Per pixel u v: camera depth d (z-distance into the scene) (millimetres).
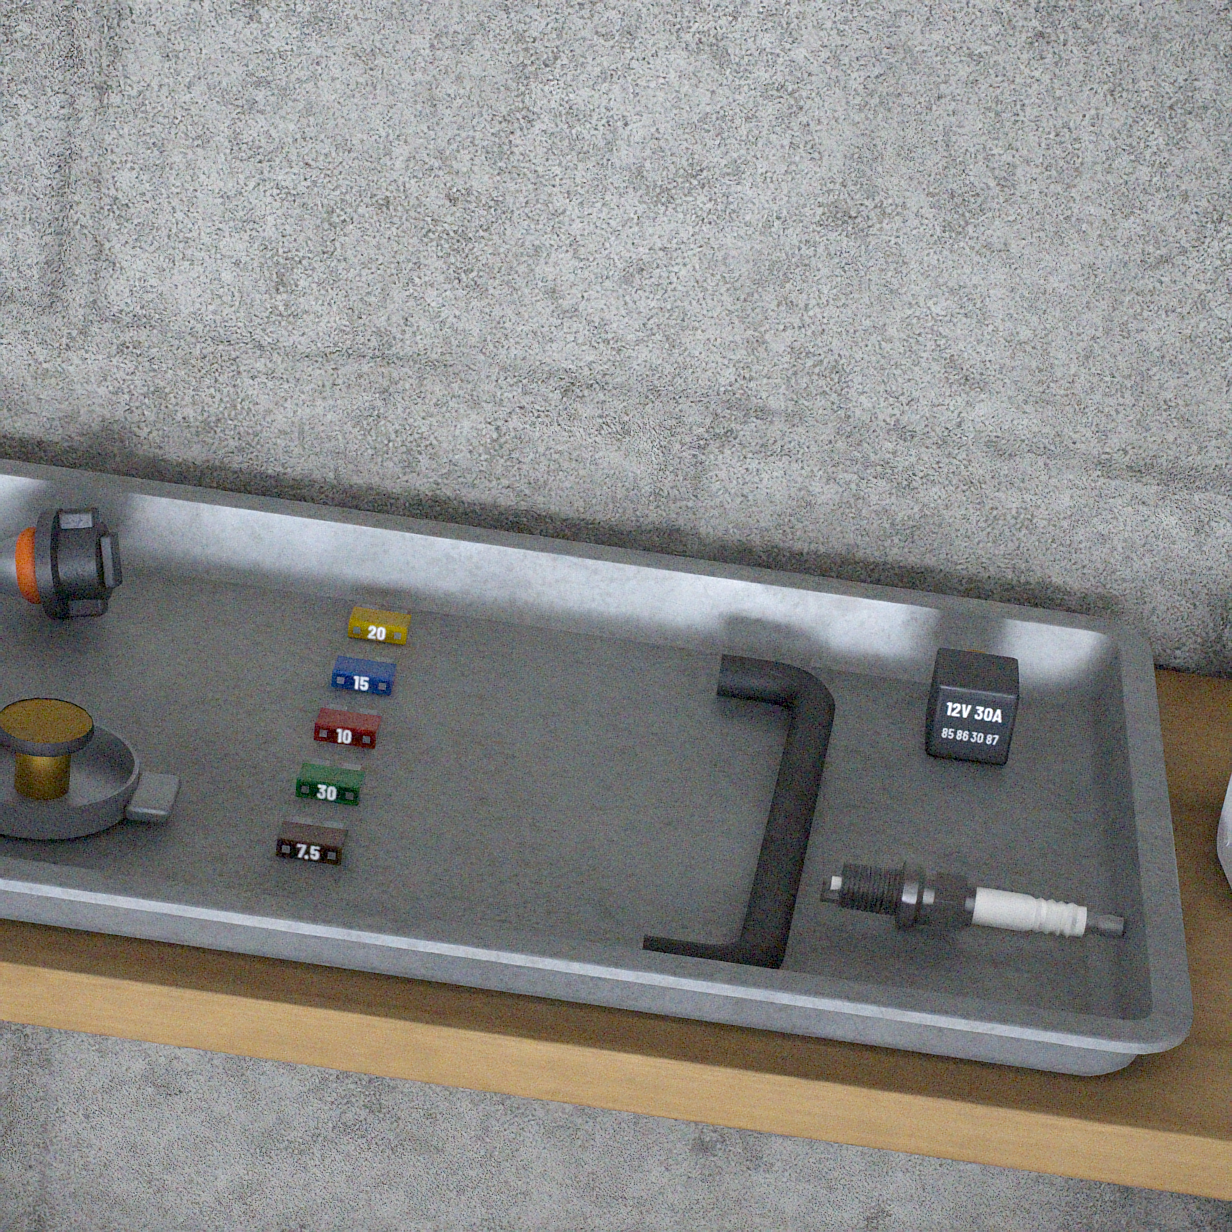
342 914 968
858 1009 962
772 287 1170
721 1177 1328
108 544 1132
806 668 1177
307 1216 1351
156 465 1216
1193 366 1170
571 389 1194
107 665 1122
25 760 1031
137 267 1184
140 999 974
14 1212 1364
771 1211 1333
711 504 1206
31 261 1186
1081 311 1165
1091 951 1040
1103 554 1203
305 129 1158
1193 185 1143
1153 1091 985
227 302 1187
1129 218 1150
